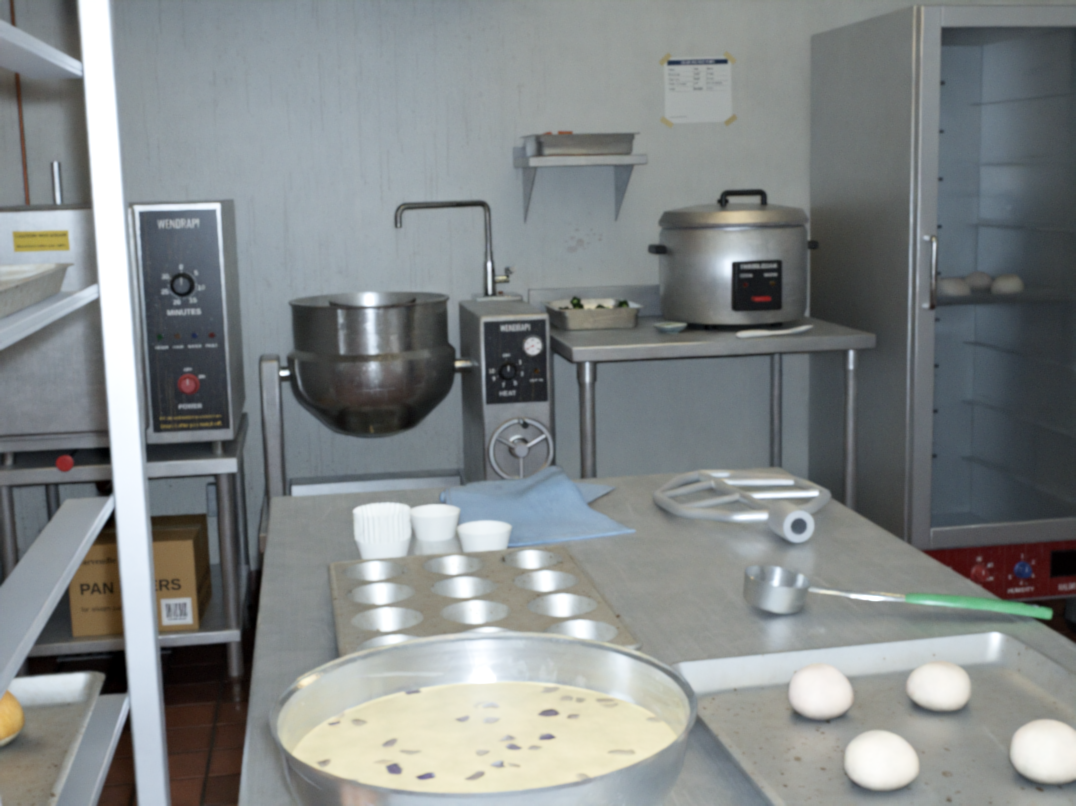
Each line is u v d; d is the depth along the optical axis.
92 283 3.354
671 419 4.476
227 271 3.558
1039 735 0.990
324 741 0.945
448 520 1.706
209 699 3.656
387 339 3.671
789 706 1.148
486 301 4.126
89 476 3.443
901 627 1.344
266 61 4.098
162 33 4.037
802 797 0.980
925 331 3.681
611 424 4.445
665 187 4.355
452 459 4.377
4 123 4.004
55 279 1.158
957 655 1.234
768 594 1.379
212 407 3.492
